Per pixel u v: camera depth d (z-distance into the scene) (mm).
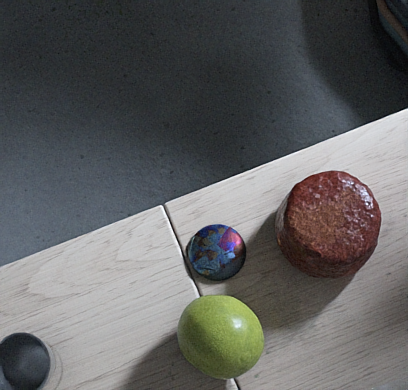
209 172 1798
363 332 814
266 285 829
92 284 832
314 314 820
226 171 1798
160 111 1842
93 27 1905
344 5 1910
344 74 1860
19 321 823
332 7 1909
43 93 1860
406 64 1752
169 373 806
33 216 1777
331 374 802
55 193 1791
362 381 800
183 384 802
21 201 1787
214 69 1869
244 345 741
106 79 1867
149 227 849
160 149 1816
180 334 765
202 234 836
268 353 809
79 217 1774
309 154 868
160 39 1893
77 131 1832
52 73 1874
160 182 1794
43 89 1862
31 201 1787
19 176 1804
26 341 803
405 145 869
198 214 852
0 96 1859
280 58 1874
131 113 1842
